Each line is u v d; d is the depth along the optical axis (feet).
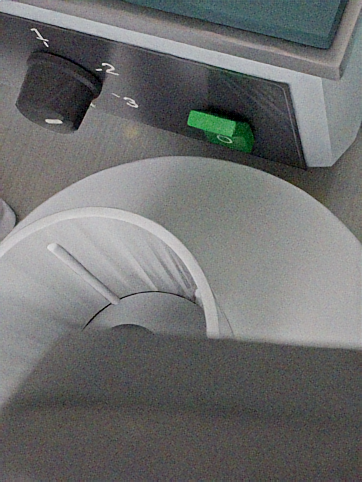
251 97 0.694
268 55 0.574
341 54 0.558
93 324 0.732
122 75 0.757
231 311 0.693
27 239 0.579
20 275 0.606
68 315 0.695
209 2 0.567
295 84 0.651
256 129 0.759
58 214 0.573
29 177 0.952
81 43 0.722
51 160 0.952
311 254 0.732
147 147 0.929
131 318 0.725
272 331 0.702
